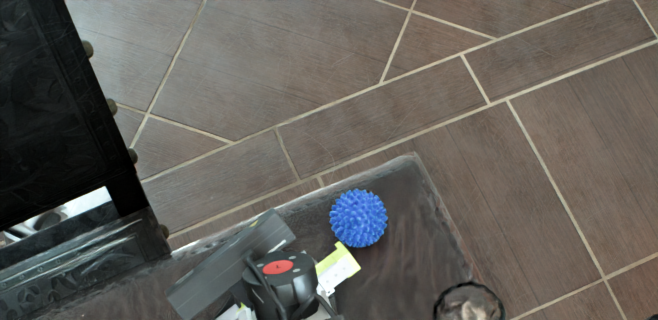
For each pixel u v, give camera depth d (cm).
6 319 147.0
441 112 206.9
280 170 204.0
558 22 212.5
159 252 150.1
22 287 148.5
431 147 204.7
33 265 150.0
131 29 214.1
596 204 200.7
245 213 201.7
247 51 211.8
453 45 211.2
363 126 206.3
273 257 89.0
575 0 214.0
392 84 208.9
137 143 206.5
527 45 211.0
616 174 202.4
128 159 140.3
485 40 211.4
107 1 216.4
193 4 215.5
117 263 149.2
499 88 208.2
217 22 214.0
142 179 204.3
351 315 115.1
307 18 213.7
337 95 208.4
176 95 209.3
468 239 199.1
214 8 215.0
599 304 194.9
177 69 211.0
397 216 118.2
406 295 115.6
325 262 98.6
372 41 211.8
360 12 213.9
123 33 213.9
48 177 135.3
